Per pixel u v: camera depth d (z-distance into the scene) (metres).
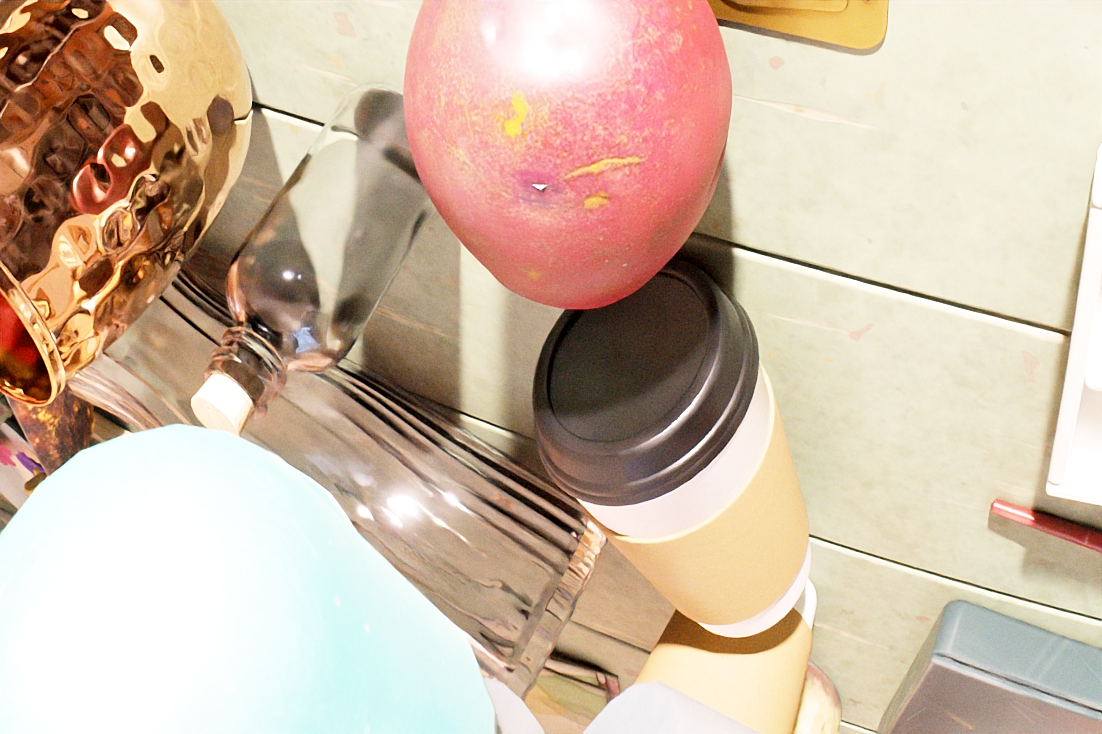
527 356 0.412
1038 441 0.313
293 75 0.392
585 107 0.246
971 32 0.258
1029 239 0.279
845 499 0.370
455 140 0.255
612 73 0.247
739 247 0.334
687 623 0.389
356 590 0.050
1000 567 0.350
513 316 0.403
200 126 0.352
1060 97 0.254
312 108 0.396
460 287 0.409
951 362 0.314
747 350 0.315
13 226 0.311
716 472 0.306
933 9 0.260
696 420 0.301
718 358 0.307
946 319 0.307
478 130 0.252
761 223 0.323
